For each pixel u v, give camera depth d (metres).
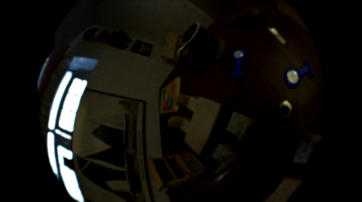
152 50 1.190
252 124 0.123
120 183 0.313
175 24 1.189
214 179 0.184
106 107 0.517
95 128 0.400
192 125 0.228
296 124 0.066
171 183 0.153
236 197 0.106
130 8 0.737
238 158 0.157
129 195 0.287
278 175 0.057
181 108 0.393
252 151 0.136
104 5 0.442
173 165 0.241
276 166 0.074
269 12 0.083
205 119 0.197
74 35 0.321
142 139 0.582
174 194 0.266
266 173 0.085
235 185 0.129
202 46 0.232
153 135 0.658
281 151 0.079
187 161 0.238
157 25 1.151
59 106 0.279
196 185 0.213
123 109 0.599
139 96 0.748
